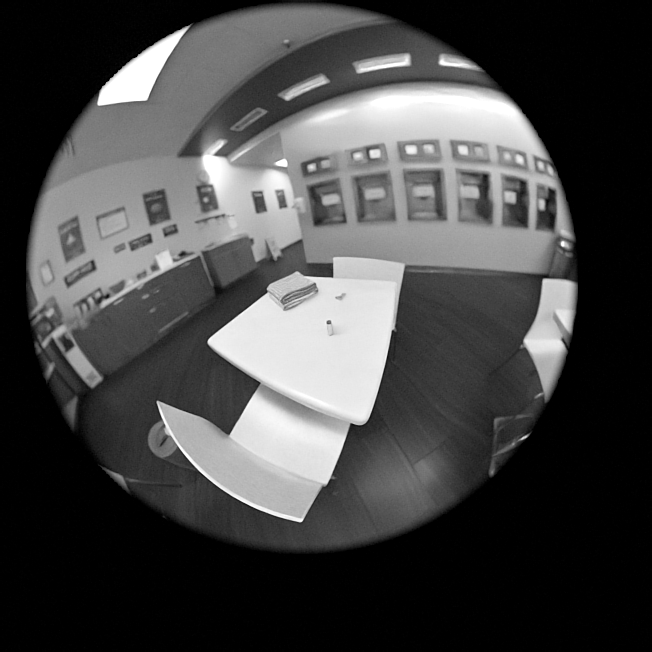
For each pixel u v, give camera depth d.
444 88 0.659
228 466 0.179
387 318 0.459
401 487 0.263
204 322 2.076
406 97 1.065
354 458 0.505
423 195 1.828
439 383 0.722
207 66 0.541
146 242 1.948
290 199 5.208
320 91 1.360
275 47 0.528
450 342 0.961
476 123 0.704
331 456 0.326
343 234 2.605
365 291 0.629
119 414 0.596
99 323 1.016
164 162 1.902
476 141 0.850
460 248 1.669
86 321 0.836
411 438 0.498
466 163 1.123
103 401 0.632
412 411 0.645
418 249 2.056
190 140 1.770
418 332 1.192
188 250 2.662
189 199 2.524
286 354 0.422
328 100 1.589
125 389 0.904
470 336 0.904
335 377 0.326
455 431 0.395
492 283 1.306
